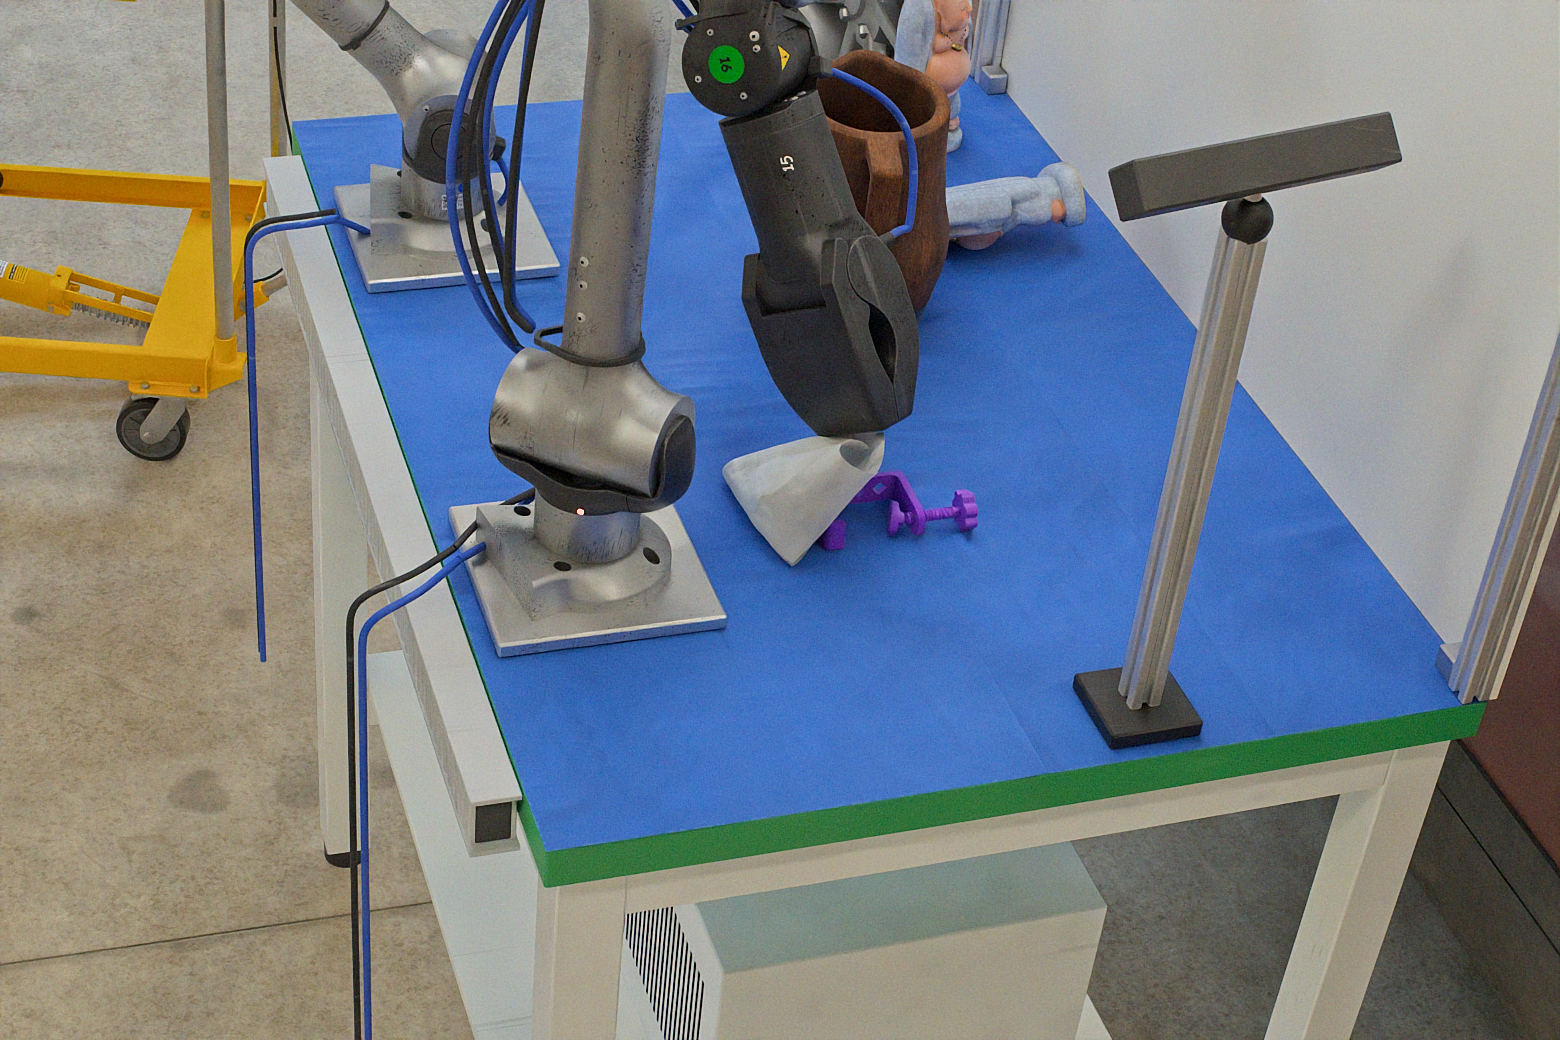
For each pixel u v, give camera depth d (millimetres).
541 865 1438
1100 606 1644
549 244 1916
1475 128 1544
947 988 1889
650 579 1588
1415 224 1621
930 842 1531
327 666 2335
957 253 1982
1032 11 2137
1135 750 1535
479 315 1850
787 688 1552
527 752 1484
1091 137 2059
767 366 1661
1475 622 1573
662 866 1457
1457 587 1624
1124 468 1771
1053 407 1823
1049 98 2126
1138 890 2570
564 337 1513
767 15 1565
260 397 3114
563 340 1516
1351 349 1715
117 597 2786
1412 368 1645
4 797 2521
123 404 2968
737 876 1496
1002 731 1538
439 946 2421
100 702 2647
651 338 1846
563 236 1949
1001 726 1542
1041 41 2127
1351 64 1671
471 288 1509
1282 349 1805
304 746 2625
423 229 1880
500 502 1655
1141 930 2525
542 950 1517
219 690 2681
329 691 2353
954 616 1622
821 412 1653
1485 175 1540
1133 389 1852
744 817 1458
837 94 1841
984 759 1516
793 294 1625
